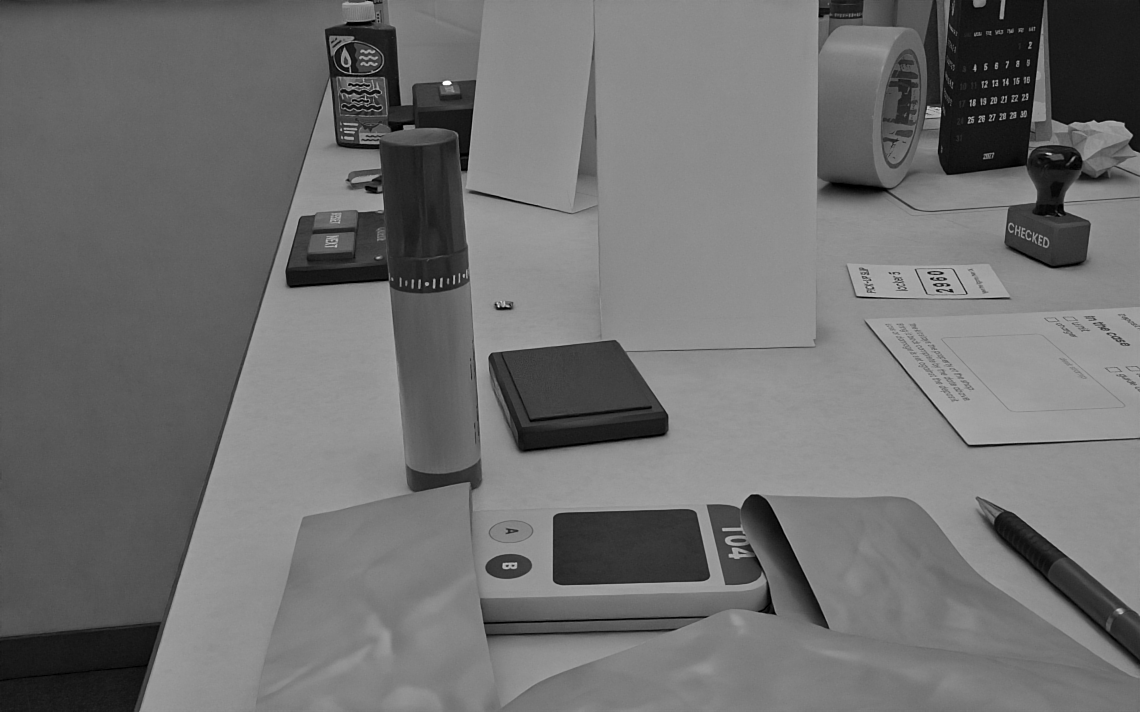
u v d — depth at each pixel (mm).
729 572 391
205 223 1698
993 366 574
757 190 593
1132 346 591
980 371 568
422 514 417
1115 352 585
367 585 387
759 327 605
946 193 864
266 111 1653
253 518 466
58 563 1858
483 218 849
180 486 1836
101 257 1698
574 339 628
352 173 944
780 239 597
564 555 404
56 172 1650
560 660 376
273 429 540
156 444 1807
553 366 562
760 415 535
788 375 575
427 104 973
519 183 879
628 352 609
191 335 1753
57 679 1908
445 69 1117
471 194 912
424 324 449
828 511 403
